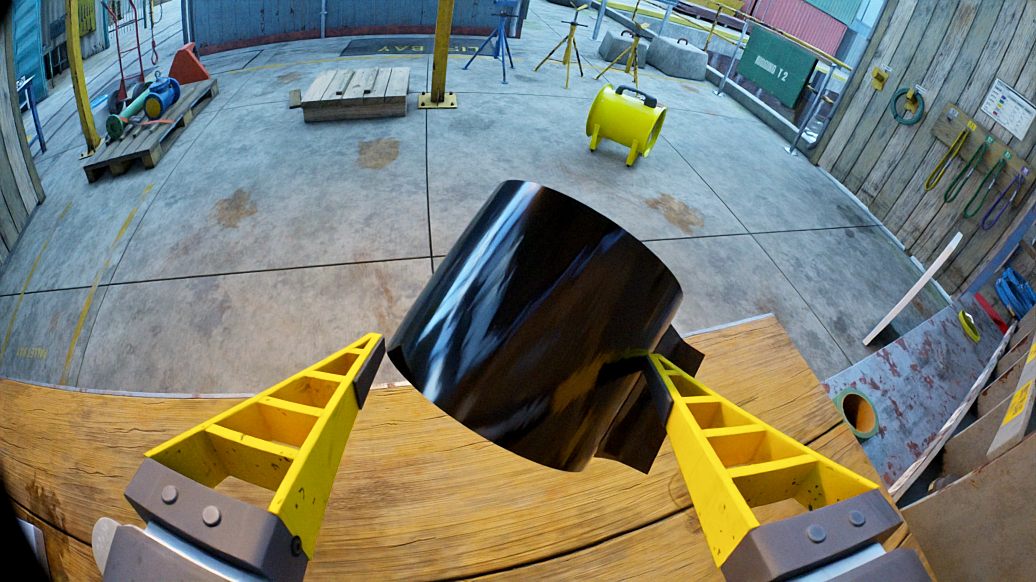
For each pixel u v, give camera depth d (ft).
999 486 0.761
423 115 7.819
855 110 10.242
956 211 7.759
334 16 10.548
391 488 0.684
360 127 6.918
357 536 0.575
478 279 0.361
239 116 6.205
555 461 0.344
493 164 7.021
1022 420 0.800
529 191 0.399
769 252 7.248
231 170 4.989
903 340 2.611
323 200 5.184
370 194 5.577
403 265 4.783
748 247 7.169
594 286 0.366
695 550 0.747
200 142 5.225
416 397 0.867
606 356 0.370
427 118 7.757
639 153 8.826
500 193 0.425
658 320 0.419
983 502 0.802
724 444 0.308
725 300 5.914
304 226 4.705
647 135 7.534
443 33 7.267
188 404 0.575
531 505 0.756
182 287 3.220
